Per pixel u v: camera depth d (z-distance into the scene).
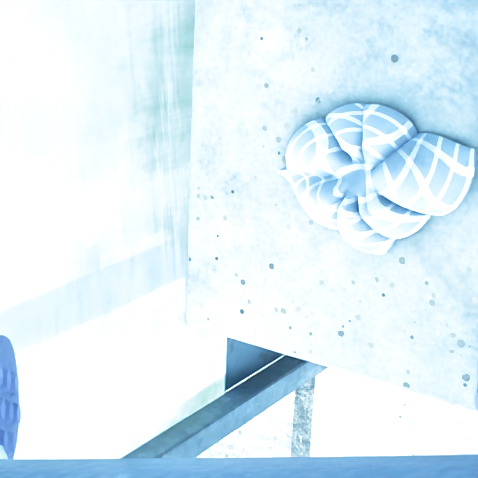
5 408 0.142
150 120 1.065
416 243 0.626
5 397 0.145
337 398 1.634
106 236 1.046
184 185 1.130
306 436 1.682
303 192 0.645
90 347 1.059
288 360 1.365
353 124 0.614
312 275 0.668
